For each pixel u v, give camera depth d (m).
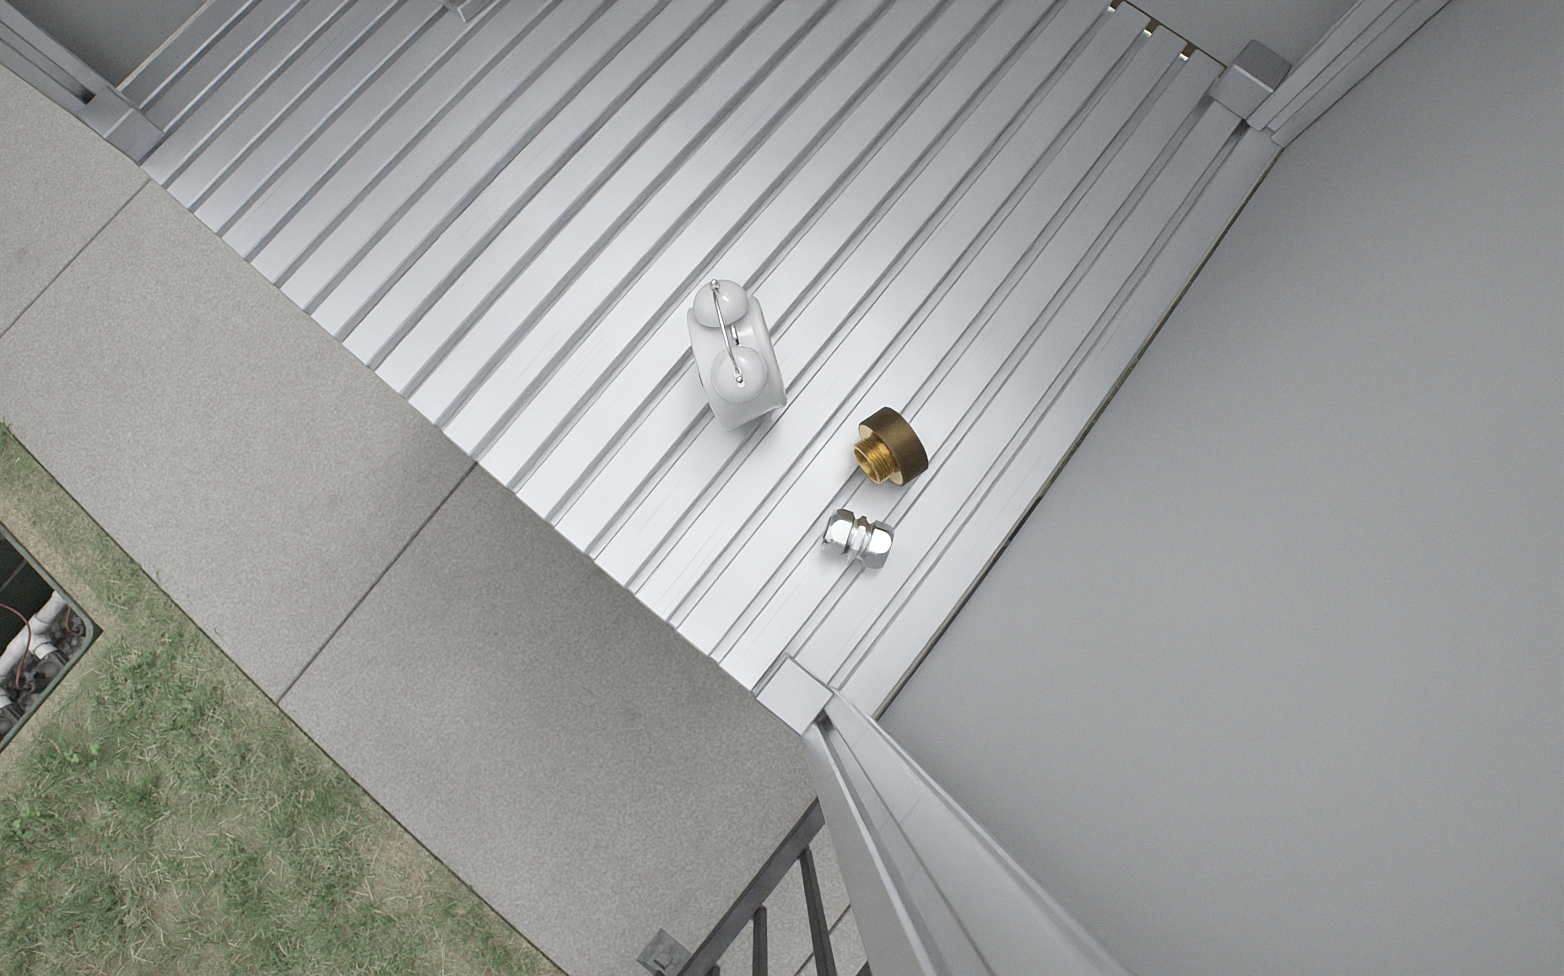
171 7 0.577
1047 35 0.581
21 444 1.295
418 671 1.209
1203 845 0.151
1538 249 0.181
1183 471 0.308
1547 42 0.256
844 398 0.526
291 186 0.562
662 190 0.557
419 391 0.530
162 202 1.375
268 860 1.168
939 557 0.506
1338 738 0.138
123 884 1.138
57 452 1.283
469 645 1.216
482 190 0.572
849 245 0.560
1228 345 0.366
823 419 0.523
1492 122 0.255
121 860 1.167
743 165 0.561
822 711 0.488
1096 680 0.250
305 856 1.161
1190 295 0.519
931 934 0.162
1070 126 0.579
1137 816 0.178
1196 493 0.281
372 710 1.198
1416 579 0.147
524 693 1.202
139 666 1.226
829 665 0.493
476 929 1.142
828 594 0.513
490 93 0.575
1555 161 0.200
